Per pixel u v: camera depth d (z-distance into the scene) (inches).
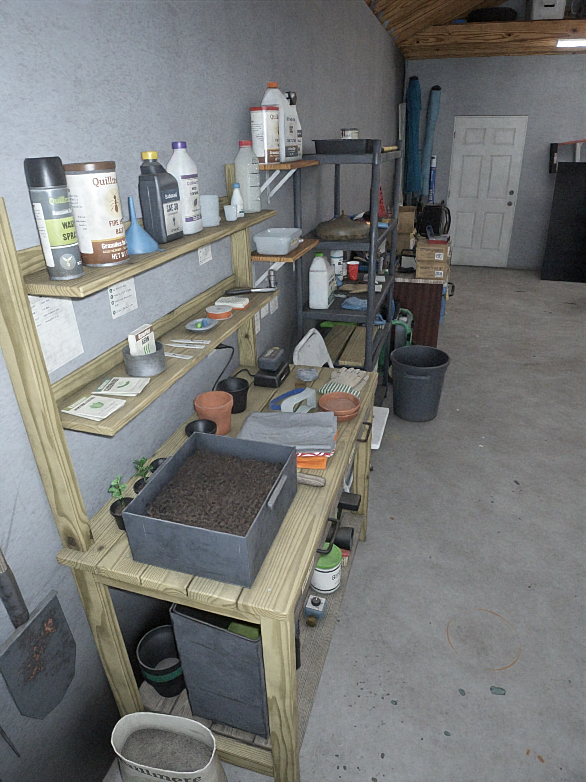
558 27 200.92
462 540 95.74
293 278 112.37
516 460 118.82
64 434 43.00
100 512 52.72
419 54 246.09
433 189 280.99
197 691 57.28
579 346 181.80
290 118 80.05
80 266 38.55
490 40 210.07
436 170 279.26
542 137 257.06
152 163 47.12
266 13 80.82
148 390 47.28
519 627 77.99
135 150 52.72
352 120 152.07
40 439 42.05
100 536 49.45
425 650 75.08
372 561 91.67
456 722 65.20
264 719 55.68
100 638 53.97
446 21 222.88
